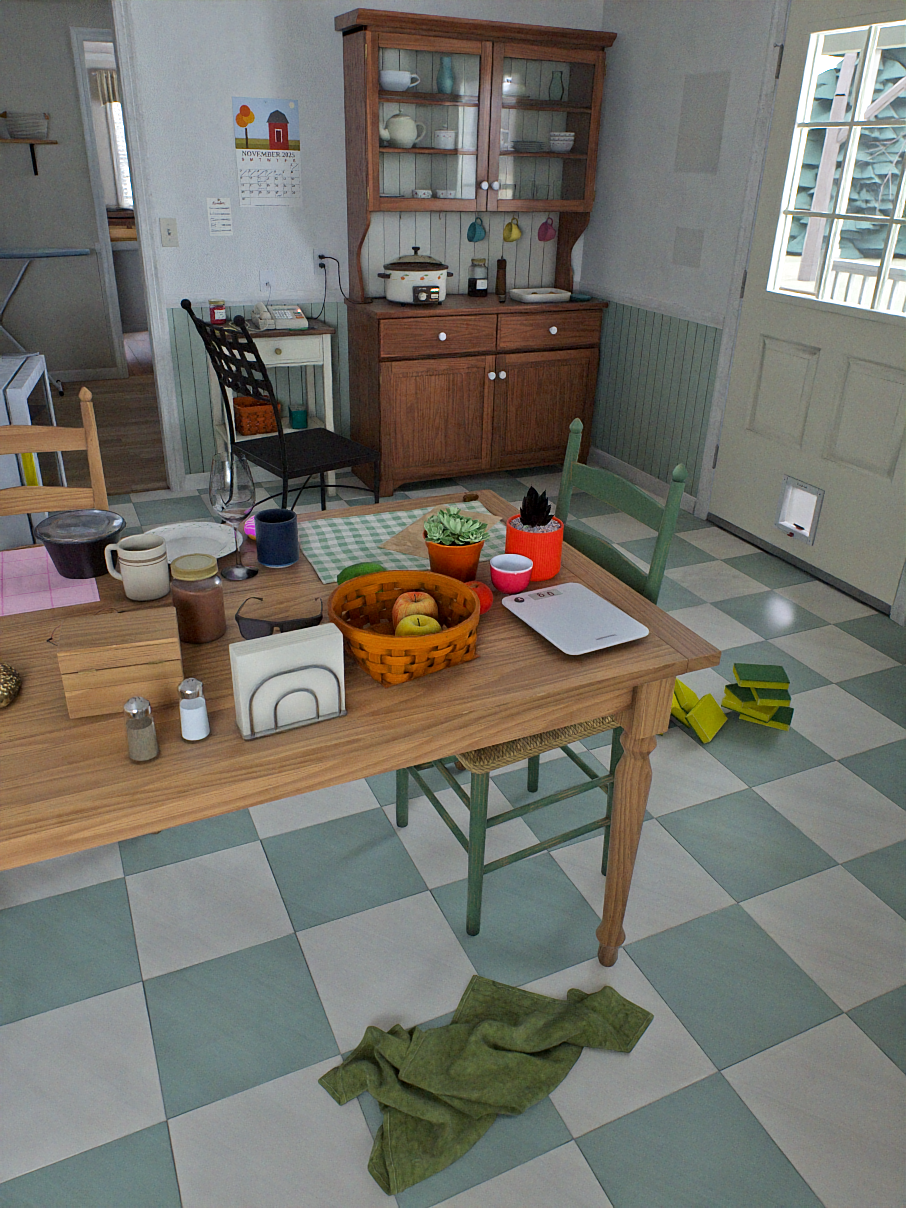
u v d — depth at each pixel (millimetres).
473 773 1677
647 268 4169
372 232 4109
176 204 3746
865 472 3247
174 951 1804
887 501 3170
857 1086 1577
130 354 7047
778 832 2175
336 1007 1696
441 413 4168
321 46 3729
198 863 2029
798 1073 1597
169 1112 1502
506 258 4438
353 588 1465
